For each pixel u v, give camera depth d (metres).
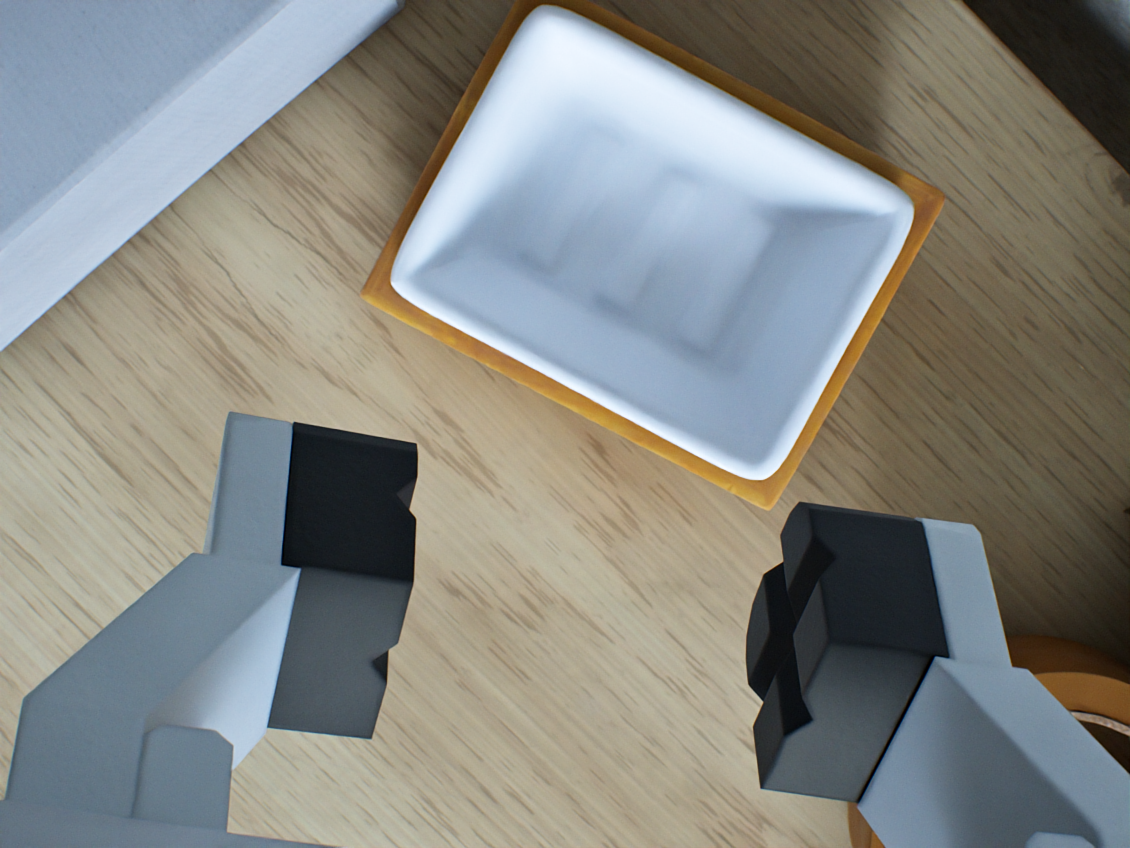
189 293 0.633
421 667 0.644
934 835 0.168
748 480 0.600
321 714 0.167
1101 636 0.639
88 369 0.636
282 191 0.629
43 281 0.579
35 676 0.646
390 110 0.626
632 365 0.597
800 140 0.576
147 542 0.641
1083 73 0.729
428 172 0.591
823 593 0.167
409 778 0.648
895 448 0.634
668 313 0.608
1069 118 0.623
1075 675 0.583
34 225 0.488
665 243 0.604
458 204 0.585
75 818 0.126
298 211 0.630
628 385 0.587
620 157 0.604
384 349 0.634
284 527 0.160
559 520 0.638
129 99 0.481
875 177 0.577
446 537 0.639
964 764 0.164
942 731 0.165
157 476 0.639
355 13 0.561
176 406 0.636
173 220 0.630
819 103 0.624
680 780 0.646
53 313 0.634
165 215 0.630
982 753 0.162
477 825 0.649
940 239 0.627
